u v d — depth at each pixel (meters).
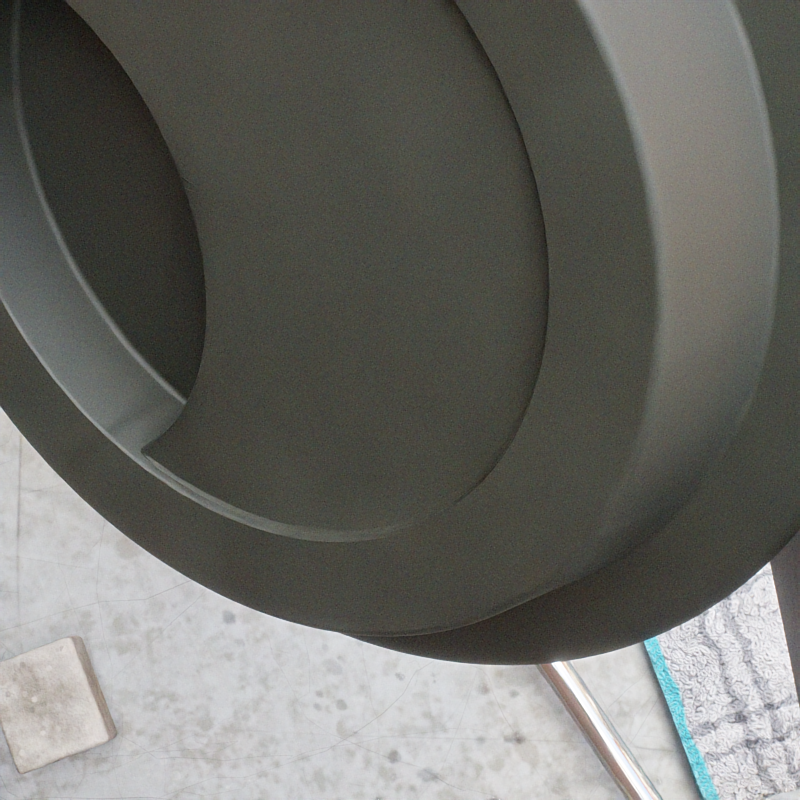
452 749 0.434
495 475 0.110
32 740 0.415
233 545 0.130
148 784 0.432
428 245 0.106
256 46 0.106
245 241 0.115
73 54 0.128
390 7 0.099
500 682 0.437
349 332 0.113
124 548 0.440
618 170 0.093
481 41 0.095
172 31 0.110
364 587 0.123
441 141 0.101
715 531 0.113
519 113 0.095
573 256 0.098
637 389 0.099
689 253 0.095
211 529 0.131
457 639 0.134
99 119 0.129
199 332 0.134
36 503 0.441
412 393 0.112
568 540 0.108
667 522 0.115
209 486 0.130
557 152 0.095
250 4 0.105
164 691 0.435
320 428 0.120
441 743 0.435
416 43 0.099
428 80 0.099
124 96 0.127
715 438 0.107
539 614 0.127
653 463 0.103
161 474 0.132
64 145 0.133
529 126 0.095
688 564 0.116
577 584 0.123
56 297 0.137
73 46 0.127
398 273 0.108
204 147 0.113
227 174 0.113
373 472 0.118
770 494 0.109
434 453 0.114
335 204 0.109
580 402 0.102
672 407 0.100
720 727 0.423
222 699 0.435
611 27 0.089
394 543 0.119
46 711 0.416
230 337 0.121
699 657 0.427
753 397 0.106
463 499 0.113
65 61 0.129
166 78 0.112
